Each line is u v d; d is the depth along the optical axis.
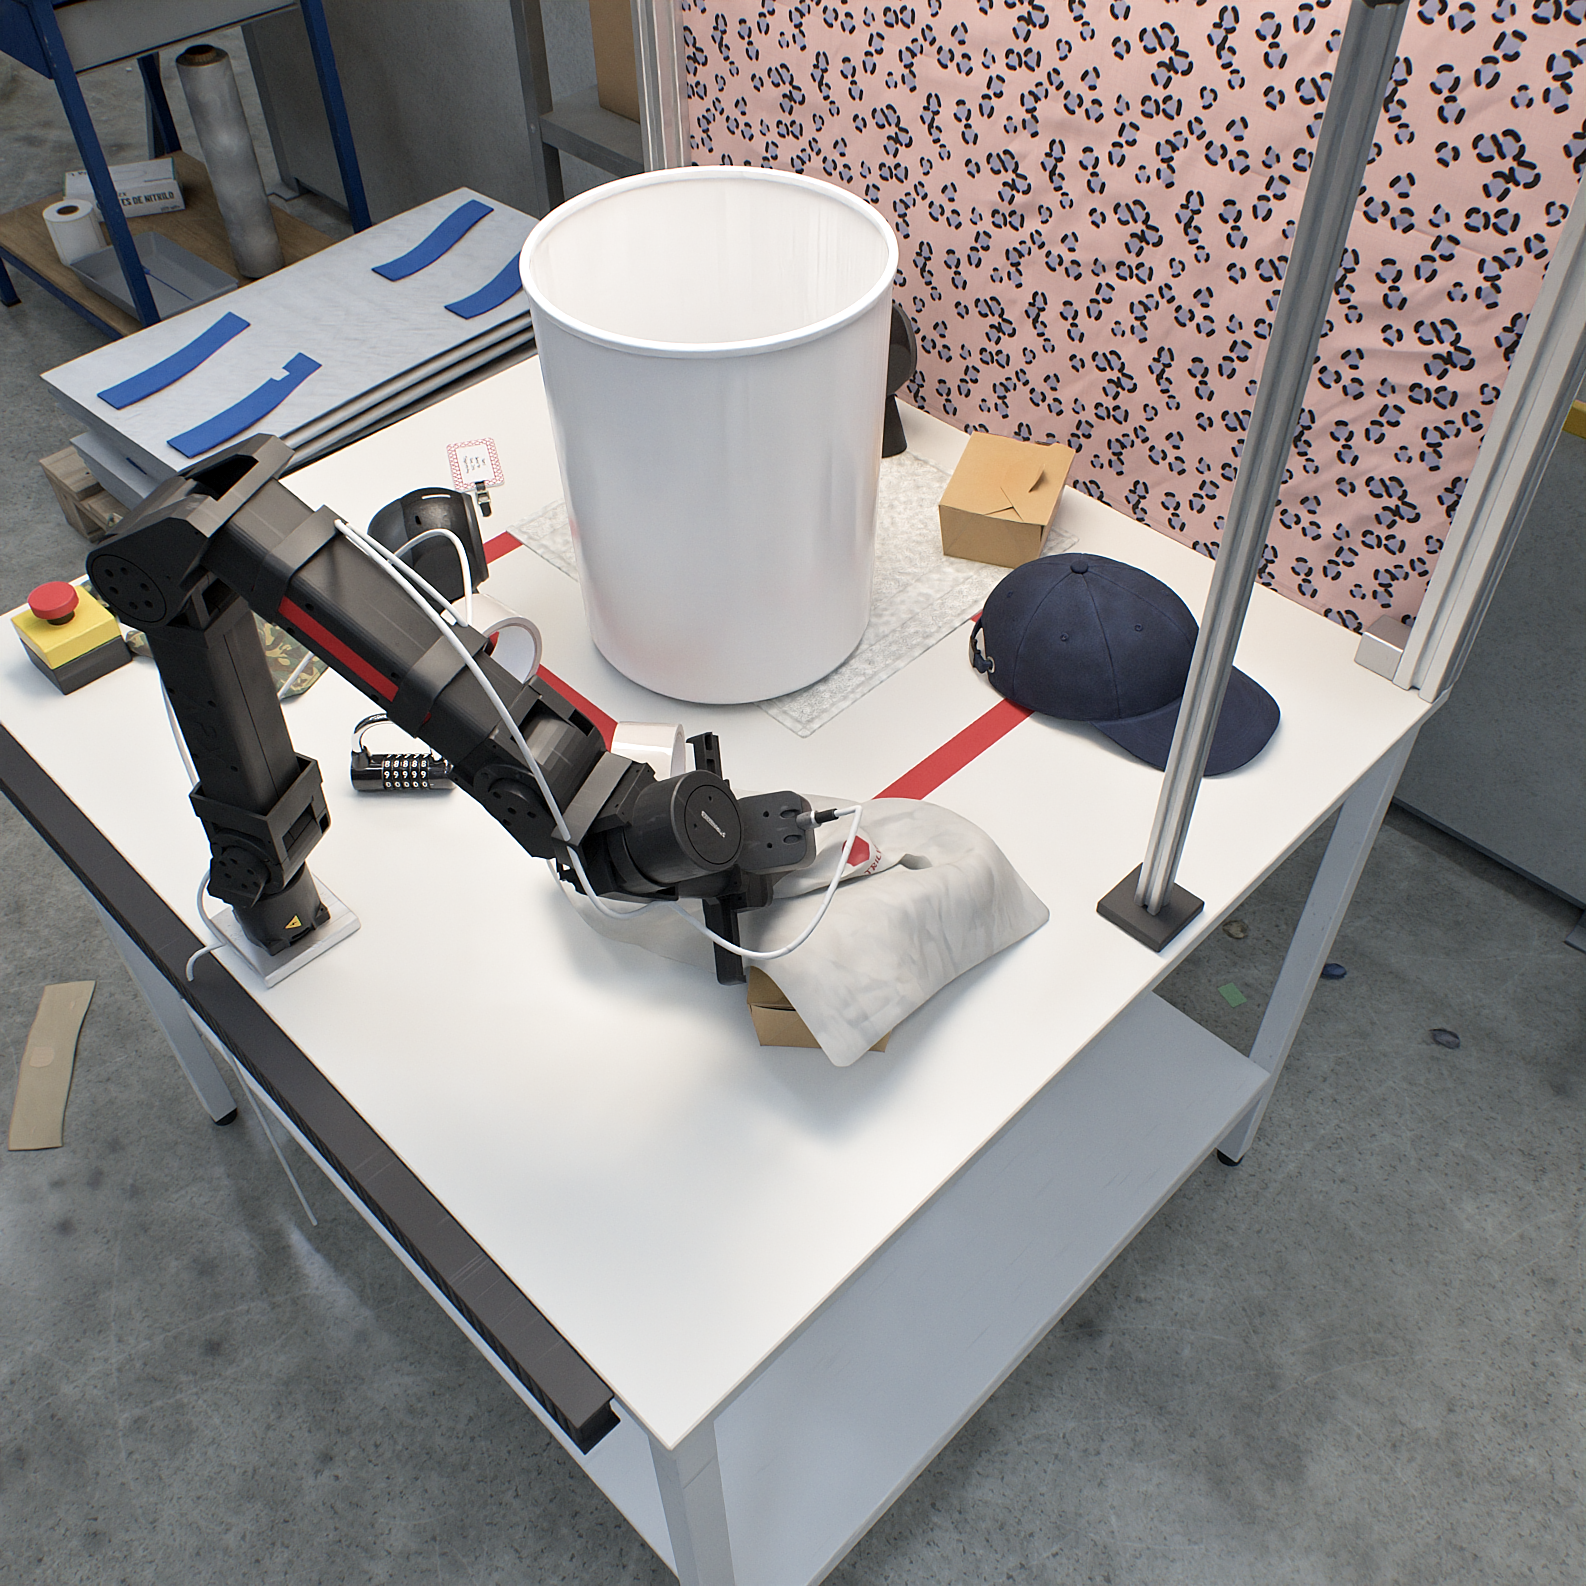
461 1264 0.988
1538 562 1.924
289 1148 1.982
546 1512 1.666
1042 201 1.397
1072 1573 1.615
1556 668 1.986
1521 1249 1.860
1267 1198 1.912
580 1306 0.964
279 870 1.060
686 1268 0.981
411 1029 1.112
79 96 2.599
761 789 1.274
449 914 1.186
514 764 0.880
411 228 2.885
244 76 4.417
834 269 1.272
